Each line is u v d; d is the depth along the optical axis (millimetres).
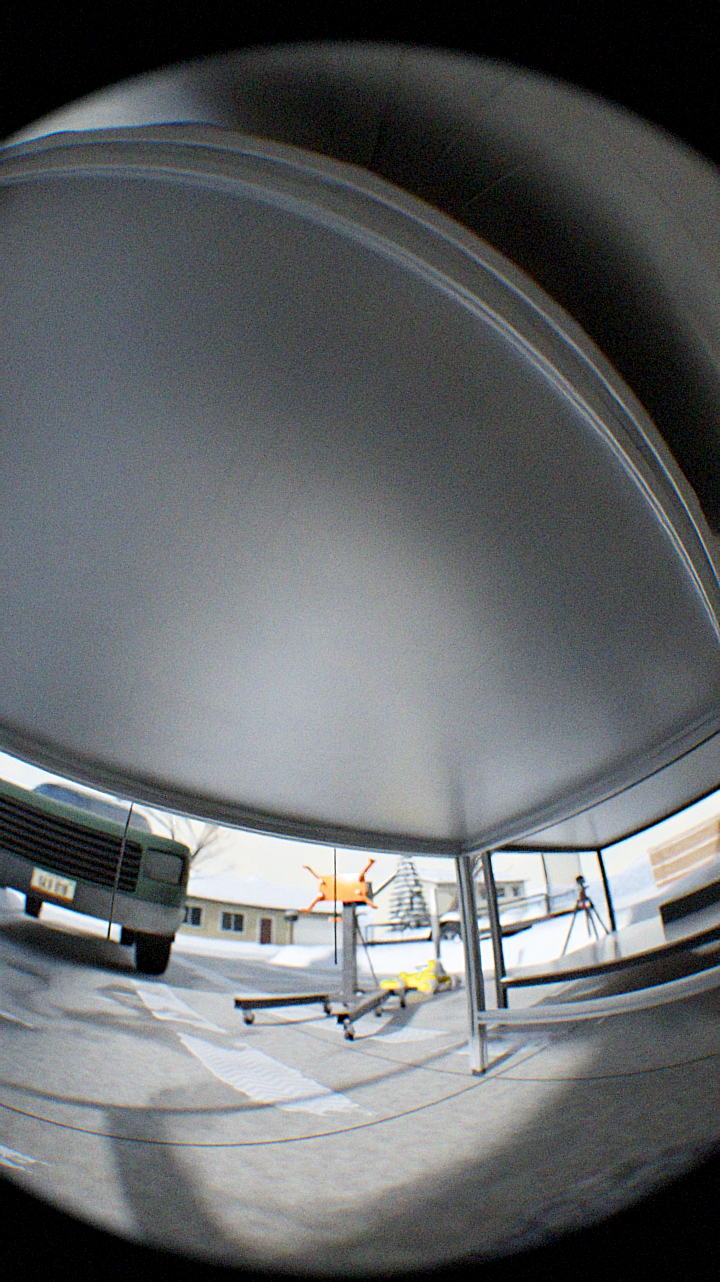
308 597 361
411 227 116
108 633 388
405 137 90
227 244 135
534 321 154
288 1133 324
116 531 295
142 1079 440
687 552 262
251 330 186
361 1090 560
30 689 468
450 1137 279
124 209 93
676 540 261
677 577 328
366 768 628
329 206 103
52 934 2836
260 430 242
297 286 165
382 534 311
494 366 203
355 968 1745
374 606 370
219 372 207
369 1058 830
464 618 382
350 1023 1084
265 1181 152
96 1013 846
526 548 317
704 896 994
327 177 86
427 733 547
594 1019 731
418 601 366
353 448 255
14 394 181
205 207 109
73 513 275
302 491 281
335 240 139
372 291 168
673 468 205
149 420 226
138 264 133
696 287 83
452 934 4800
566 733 570
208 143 53
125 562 320
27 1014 535
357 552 324
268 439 248
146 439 237
